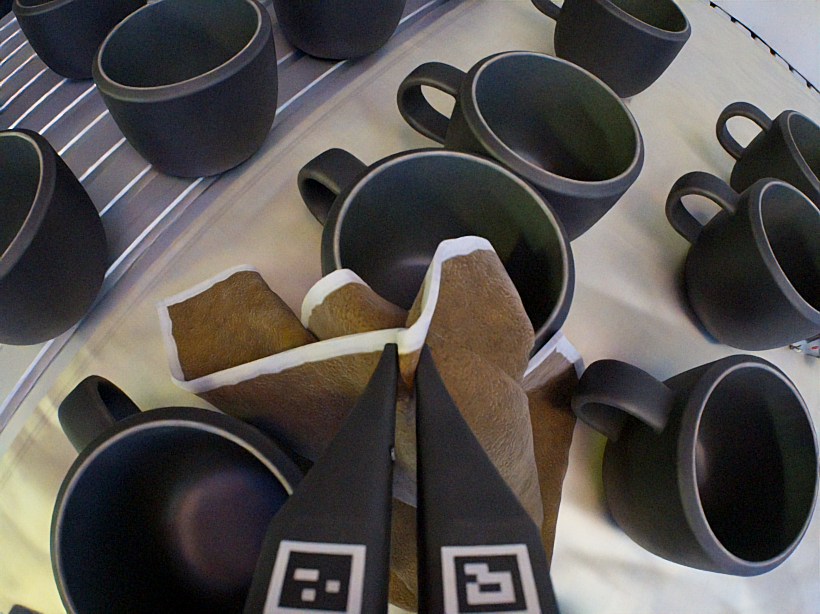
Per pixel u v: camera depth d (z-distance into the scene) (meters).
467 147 0.181
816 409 0.248
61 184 0.146
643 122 0.303
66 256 0.155
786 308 0.179
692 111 0.322
